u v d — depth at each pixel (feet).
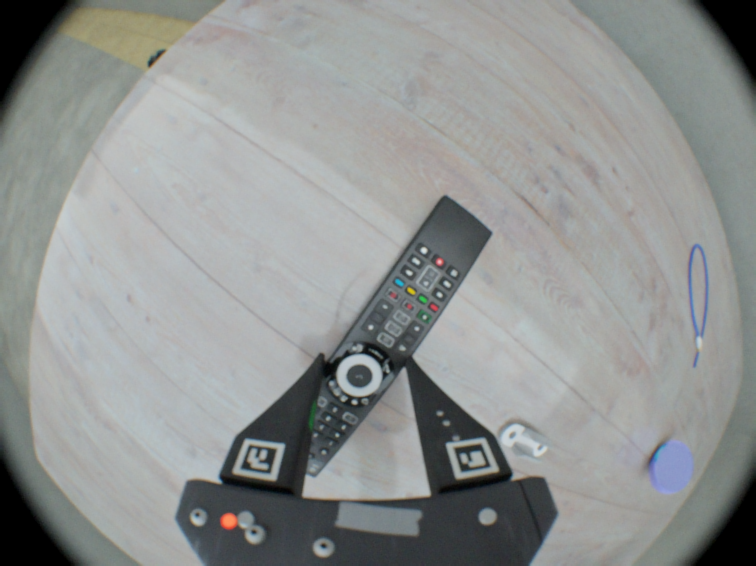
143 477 0.539
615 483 0.761
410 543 0.173
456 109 0.626
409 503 0.217
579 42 0.686
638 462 0.780
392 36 0.602
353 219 0.605
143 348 0.548
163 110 0.534
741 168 0.542
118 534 0.493
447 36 0.620
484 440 0.320
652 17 0.431
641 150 0.721
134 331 0.544
